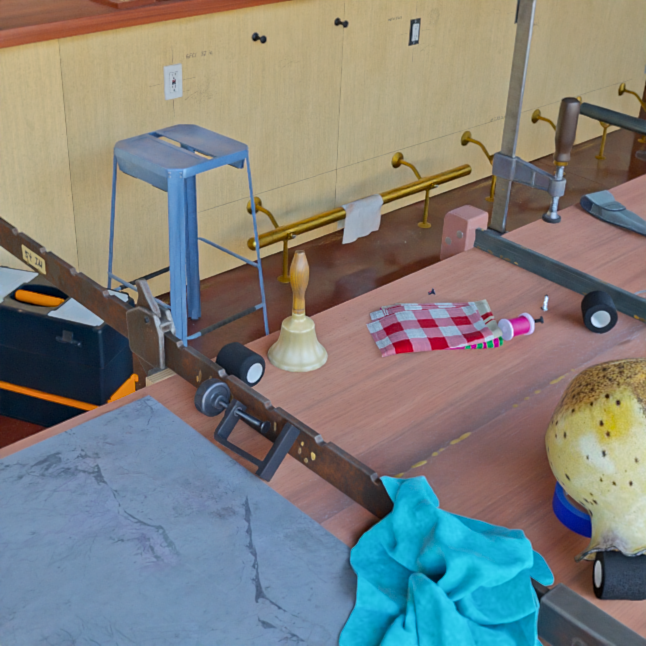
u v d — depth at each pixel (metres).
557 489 1.100
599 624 0.889
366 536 1.041
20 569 0.991
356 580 0.998
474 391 1.309
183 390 1.283
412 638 0.917
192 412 1.242
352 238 3.990
